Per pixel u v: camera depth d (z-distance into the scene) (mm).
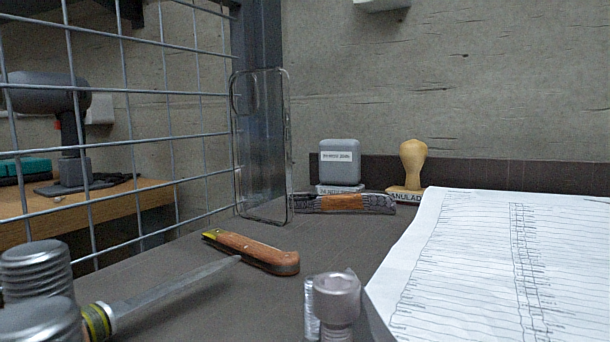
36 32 937
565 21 421
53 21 895
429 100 505
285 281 241
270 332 185
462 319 189
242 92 509
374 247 296
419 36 499
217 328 190
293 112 611
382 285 228
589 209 323
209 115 700
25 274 119
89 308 175
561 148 441
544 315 191
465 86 481
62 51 896
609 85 411
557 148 443
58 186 676
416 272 245
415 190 421
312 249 296
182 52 709
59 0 812
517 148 463
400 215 383
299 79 596
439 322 187
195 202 753
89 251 972
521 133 458
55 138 969
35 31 938
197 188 745
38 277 119
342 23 548
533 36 438
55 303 87
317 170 547
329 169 457
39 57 947
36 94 594
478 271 243
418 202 414
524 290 217
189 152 740
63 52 894
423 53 499
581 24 414
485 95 471
